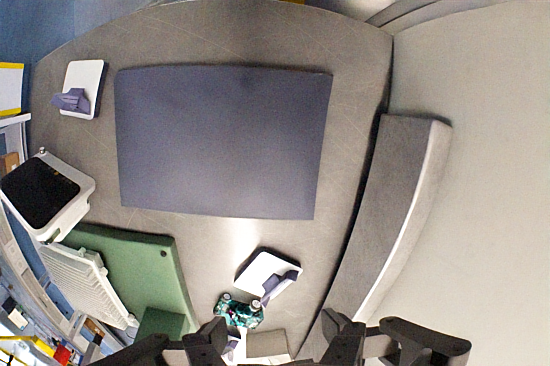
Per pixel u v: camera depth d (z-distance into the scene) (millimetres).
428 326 137
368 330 77
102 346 2452
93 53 164
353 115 254
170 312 343
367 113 254
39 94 151
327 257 354
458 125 131
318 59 220
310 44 211
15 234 1072
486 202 100
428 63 154
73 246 262
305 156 260
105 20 193
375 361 202
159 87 201
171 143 228
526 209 53
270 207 285
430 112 170
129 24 161
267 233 317
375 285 212
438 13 116
